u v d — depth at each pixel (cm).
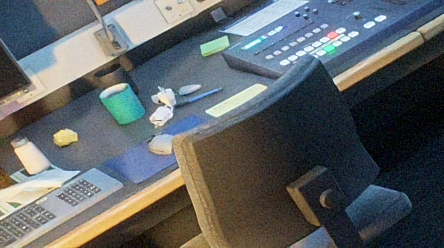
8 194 269.4
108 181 256.7
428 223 323.4
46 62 309.0
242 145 218.8
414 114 374.4
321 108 228.5
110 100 284.4
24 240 246.5
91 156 277.8
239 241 233.2
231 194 224.4
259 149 220.9
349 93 347.5
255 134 218.8
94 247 321.8
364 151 247.2
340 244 237.4
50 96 318.9
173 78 305.5
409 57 354.1
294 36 285.4
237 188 223.9
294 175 229.2
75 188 258.5
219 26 330.1
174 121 277.6
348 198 240.7
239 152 219.4
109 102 284.9
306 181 228.8
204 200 225.4
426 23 272.8
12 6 308.2
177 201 330.1
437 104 377.6
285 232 234.7
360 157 245.7
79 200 252.7
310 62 227.4
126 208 245.9
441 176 344.1
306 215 232.8
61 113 314.5
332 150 235.2
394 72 353.0
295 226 235.2
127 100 285.3
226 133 216.2
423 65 372.8
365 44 271.5
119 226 323.7
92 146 283.5
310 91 224.7
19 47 311.7
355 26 278.7
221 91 283.6
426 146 364.5
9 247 245.8
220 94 282.0
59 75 311.4
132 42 318.6
